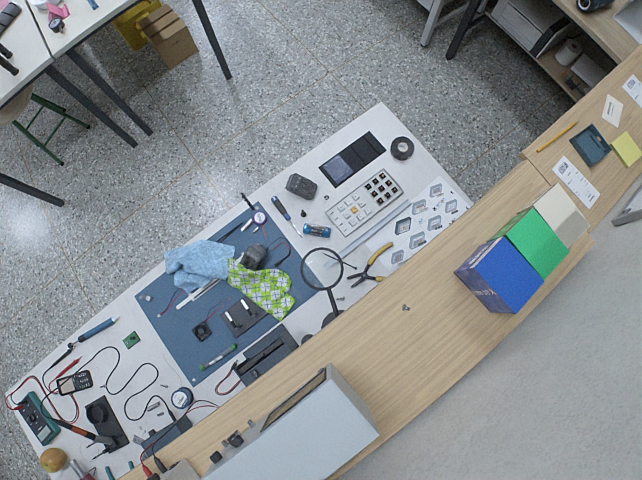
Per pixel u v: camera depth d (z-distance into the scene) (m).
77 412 0.816
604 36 1.038
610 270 0.501
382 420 0.544
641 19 1.057
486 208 0.616
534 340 0.512
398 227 0.916
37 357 1.542
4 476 1.404
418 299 0.584
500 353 0.562
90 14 1.045
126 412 0.819
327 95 1.823
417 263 0.597
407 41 1.898
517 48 1.897
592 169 0.728
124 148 1.773
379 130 0.974
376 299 0.585
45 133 1.807
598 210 0.707
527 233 0.530
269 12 1.951
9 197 1.726
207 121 1.798
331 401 0.426
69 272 1.635
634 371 0.292
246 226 0.906
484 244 0.574
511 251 0.509
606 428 0.262
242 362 0.765
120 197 1.716
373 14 1.942
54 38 1.028
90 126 1.807
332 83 1.838
